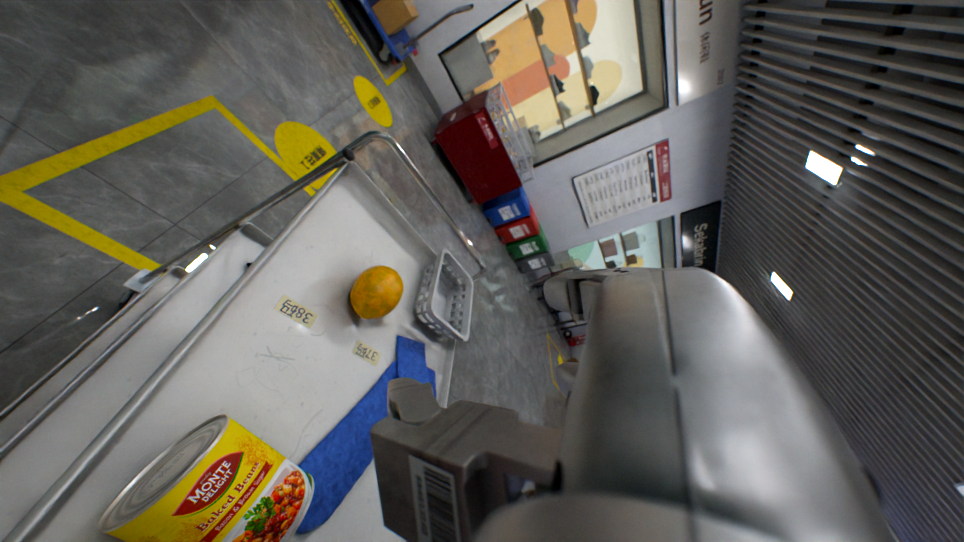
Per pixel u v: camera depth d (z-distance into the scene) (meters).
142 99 0.922
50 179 0.712
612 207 4.040
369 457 0.380
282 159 1.315
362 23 2.366
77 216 0.733
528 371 3.514
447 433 0.069
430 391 0.094
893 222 1.867
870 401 2.576
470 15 2.611
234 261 0.581
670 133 3.316
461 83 3.196
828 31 1.886
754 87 2.818
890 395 2.355
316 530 0.305
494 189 3.183
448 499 0.059
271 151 1.278
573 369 0.168
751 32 2.530
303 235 0.395
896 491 2.610
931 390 1.979
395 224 0.593
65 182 0.732
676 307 0.055
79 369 0.558
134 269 0.795
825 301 2.719
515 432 0.065
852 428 2.902
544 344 4.600
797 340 3.322
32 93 0.727
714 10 2.513
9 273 0.626
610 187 3.812
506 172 3.031
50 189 0.708
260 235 0.633
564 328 5.999
